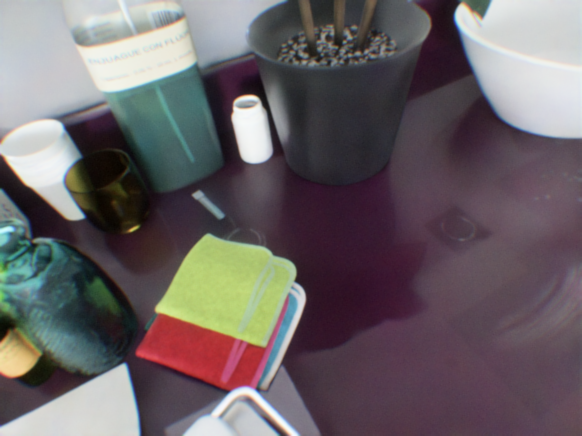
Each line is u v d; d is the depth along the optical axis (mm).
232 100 594
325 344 372
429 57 726
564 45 660
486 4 288
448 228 452
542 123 509
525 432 308
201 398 349
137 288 435
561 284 391
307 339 377
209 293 395
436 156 538
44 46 458
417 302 392
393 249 439
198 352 356
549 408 318
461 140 556
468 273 409
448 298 392
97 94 519
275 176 541
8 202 485
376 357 359
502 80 471
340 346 369
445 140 560
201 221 496
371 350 364
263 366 353
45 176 449
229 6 533
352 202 494
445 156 536
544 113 485
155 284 437
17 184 513
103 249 479
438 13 689
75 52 477
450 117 595
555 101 454
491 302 385
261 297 389
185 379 361
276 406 338
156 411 345
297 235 466
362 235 457
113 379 366
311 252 447
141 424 339
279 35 481
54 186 464
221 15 535
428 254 430
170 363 353
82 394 360
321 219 479
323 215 484
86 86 507
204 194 530
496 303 384
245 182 538
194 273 413
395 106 438
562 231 434
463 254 426
